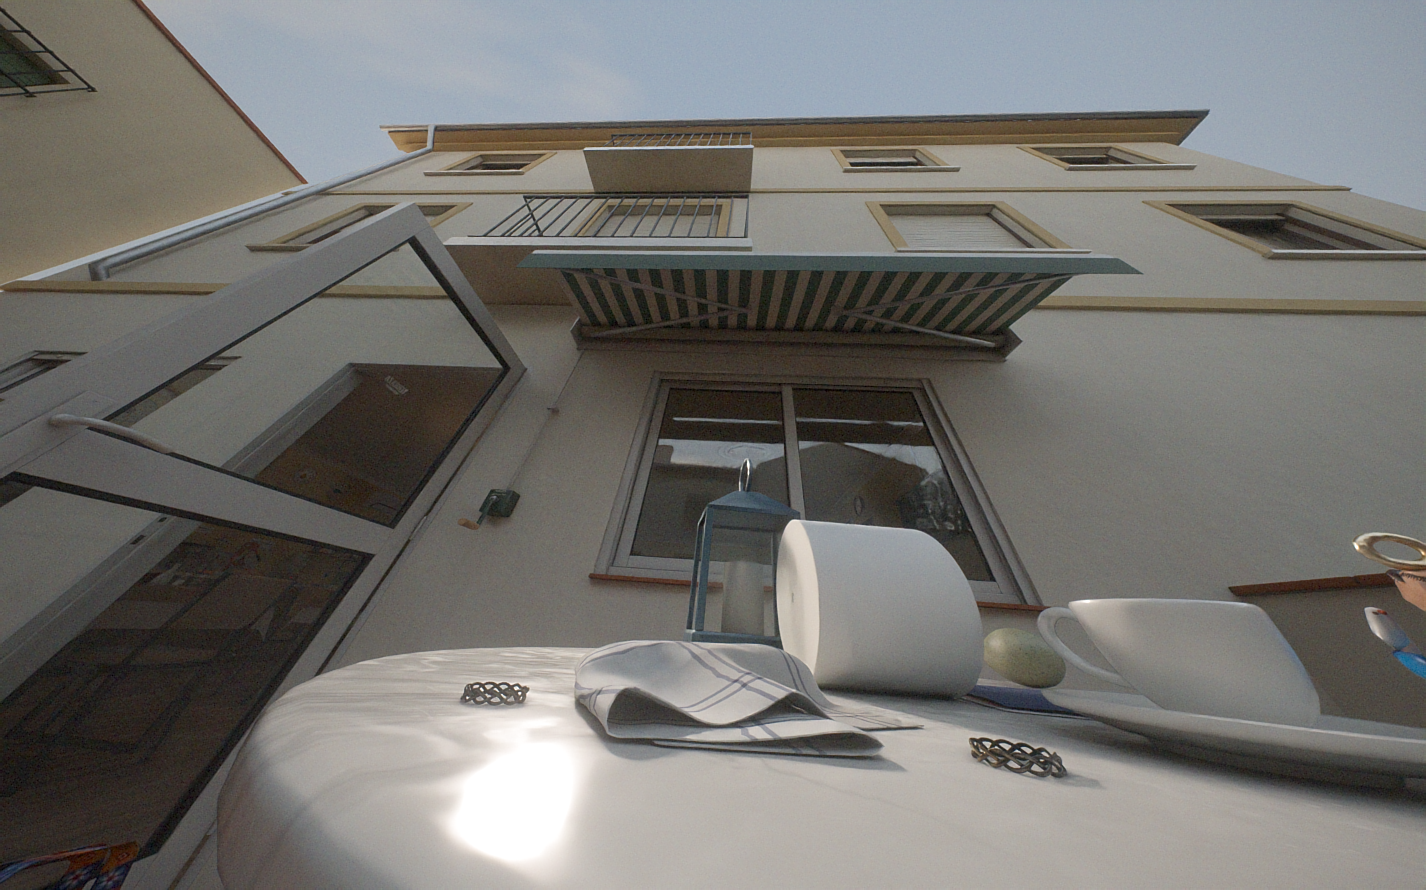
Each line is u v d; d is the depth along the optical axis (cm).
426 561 131.3
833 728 10.5
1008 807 7.7
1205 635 14.4
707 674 15.2
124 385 68.7
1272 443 158.4
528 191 445.9
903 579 24.3
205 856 84.3
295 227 382.4
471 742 8.9
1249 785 10.5
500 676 18.5
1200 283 255.6
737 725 11.5
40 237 316.2
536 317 245.7
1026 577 123.7
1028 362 200.4
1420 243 287.3
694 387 204.2
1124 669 15.9
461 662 22.3
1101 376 191.0
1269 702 13.2
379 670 17.4
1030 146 547.6
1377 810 9.3
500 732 9.8
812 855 5.4
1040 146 546.0
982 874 5.3
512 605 120.3
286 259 94.3
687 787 7.4
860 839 5.9
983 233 348.8
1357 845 7.2
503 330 235.6
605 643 112.1
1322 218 336.7
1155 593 118.1
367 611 120.1
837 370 199.6
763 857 5.3
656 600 120.3
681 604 119.3
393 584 126.0
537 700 13.9
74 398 63.2
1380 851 7.0
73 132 328.6
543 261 152.2
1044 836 6.5
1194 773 11.3
